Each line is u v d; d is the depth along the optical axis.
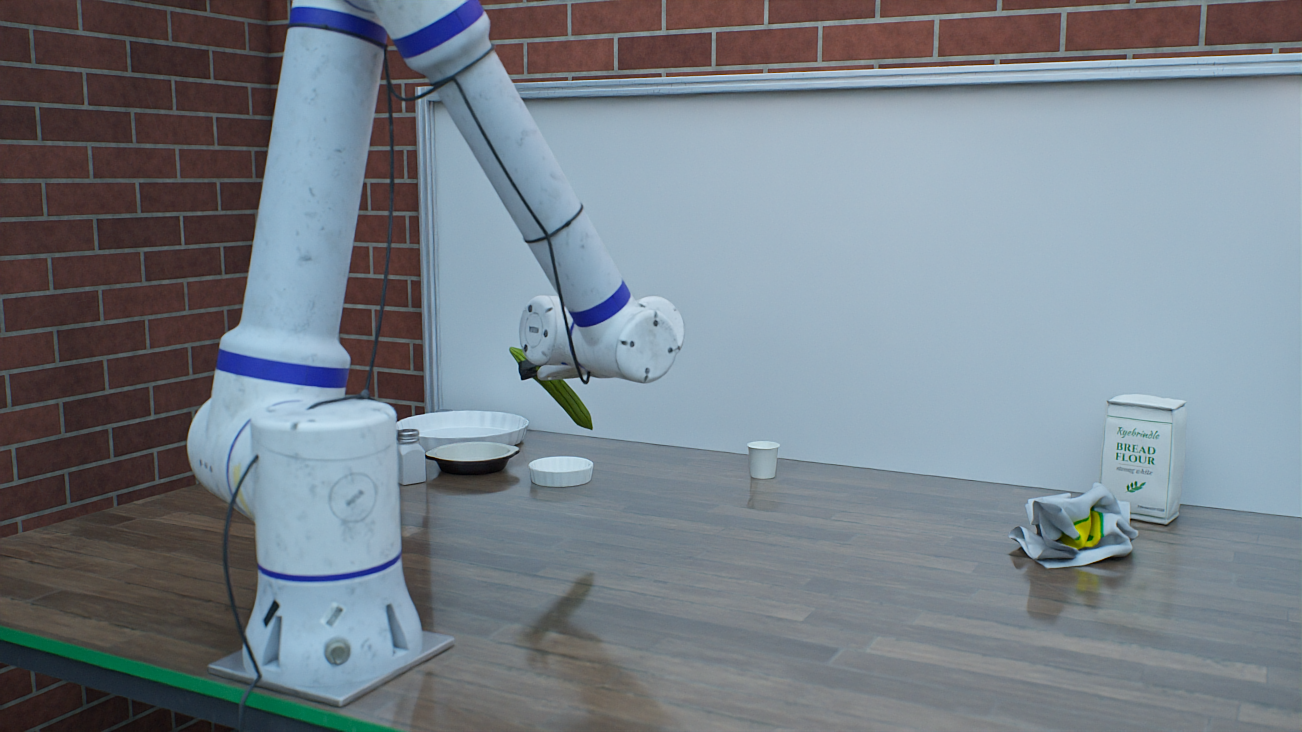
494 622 1.531
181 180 2.756
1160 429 1.948
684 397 2.506
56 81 2.463
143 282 2.686
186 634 1.489
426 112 2.665
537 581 1.687
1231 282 2.010
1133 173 2.055
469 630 1.504
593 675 1.370
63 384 2.529
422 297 2.740
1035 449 2.195
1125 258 2.080
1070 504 1.784
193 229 2.796
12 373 2.426
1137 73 2.002
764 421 2.432
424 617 1.548
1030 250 2.149
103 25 2.549
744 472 2.311
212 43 2.804
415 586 1.665
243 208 2.924
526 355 1.745
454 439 2.427
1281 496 2.022
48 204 2.468
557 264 1.561
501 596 1.626
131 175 2.637
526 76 2.636
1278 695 1.322
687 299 2.471
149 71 2.658
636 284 2.520
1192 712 1.279
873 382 2.316
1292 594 1.642
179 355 2.788
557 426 2.660
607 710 1.280
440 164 2.702
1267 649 1.451
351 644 1.325
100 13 2.540
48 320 2.487
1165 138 2.024
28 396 2.460
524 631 1.501
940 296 2.234
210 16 2.794
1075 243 2.113
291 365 1.456
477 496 2.133
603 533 1.914
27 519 2.479
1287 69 1.903
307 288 1.474
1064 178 2.106
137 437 2.702
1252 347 2.009
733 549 1.834
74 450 2.564
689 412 2.506
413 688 1.334
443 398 2.792
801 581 1.690
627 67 2.521
